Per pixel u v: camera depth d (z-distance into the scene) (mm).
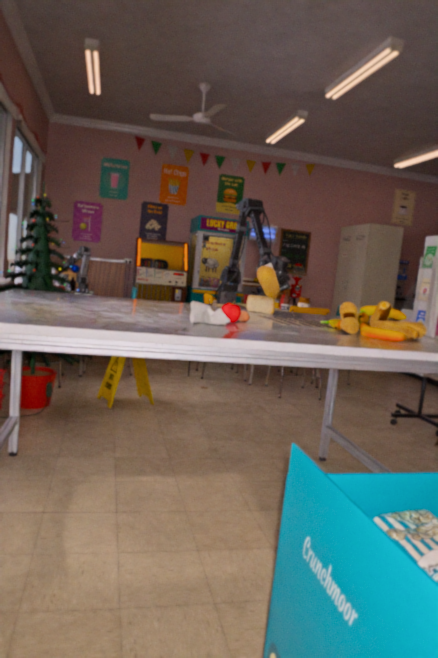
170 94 5636
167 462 2621
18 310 1523
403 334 1694
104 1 3691
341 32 3820
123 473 2425
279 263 2036
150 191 7308
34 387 3251
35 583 1525
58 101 6246
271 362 1391
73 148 6990
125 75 5175
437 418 3837
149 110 6299
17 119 4771
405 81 4602
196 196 7468
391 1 3309
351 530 739
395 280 7356
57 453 2585
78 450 2658
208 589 1589
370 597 673
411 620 582
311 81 4859
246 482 2465
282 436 3247
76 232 7151
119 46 4474
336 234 8050
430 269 3654
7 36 4029
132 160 7192
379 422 3810
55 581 1546
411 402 4607
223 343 1343
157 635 1359
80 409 3393
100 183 7135
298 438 3237
